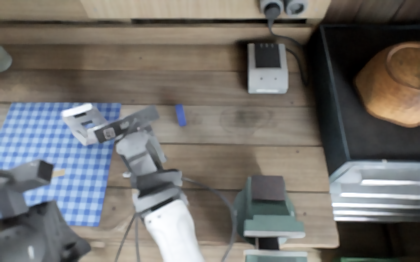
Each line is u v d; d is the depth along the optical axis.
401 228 1.391
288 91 0.817
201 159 0.731
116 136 0.528
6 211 0.358
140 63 0.880
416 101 0.624
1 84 0.860
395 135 0.679
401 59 0.656
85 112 0.661
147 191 0.488
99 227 0.662
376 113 0.695
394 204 0.877
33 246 0.347
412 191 0.772
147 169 0.466
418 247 1.275
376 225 1.475
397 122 0.686
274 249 0.571
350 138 0.679
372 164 0.651
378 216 1.099
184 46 0.906
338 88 0.745
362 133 0.684
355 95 0.733
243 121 0.777
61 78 0.863
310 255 1.421
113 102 0.818
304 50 0.854
